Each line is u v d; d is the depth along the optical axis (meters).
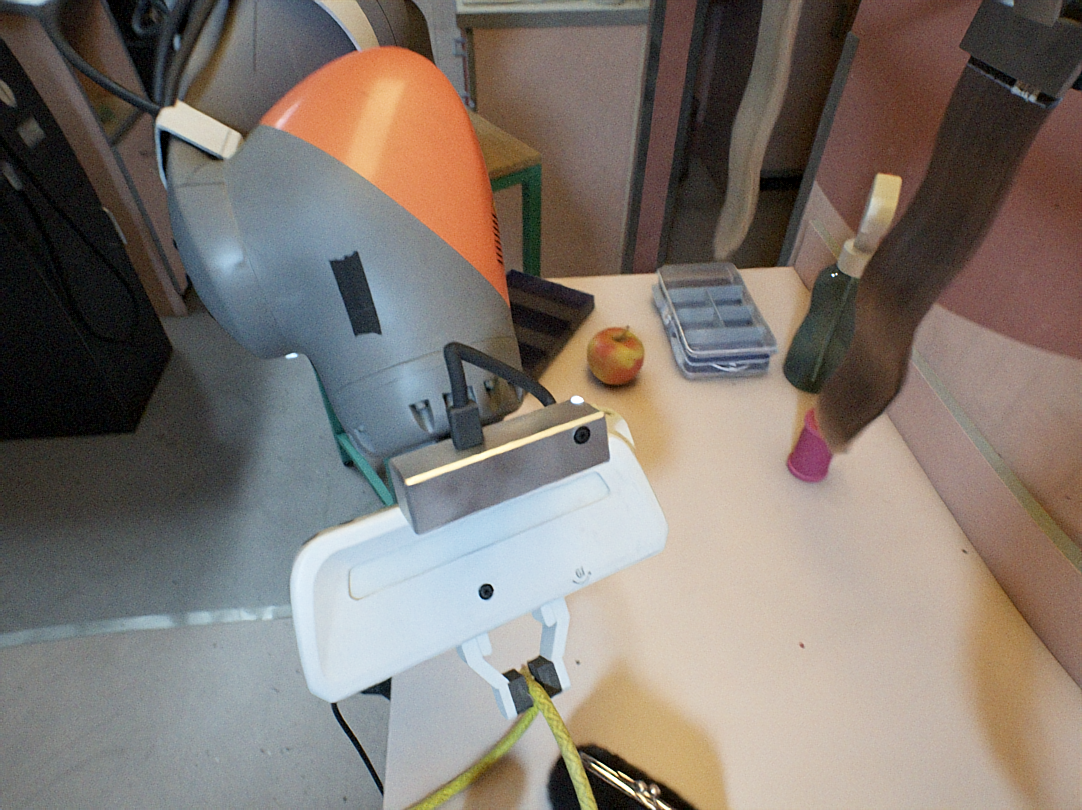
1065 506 0.508
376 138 0.309
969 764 0.463
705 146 2.968
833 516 0.602
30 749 1.286
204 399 1.923
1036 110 0.328
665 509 0.606
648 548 0.371
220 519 1.630
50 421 1.773
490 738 0.468
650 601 0.541
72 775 1.252
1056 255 0.503
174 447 1.793
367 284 0.309
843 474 0.636
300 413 1.884
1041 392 0.520
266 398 1.927
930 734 0.474
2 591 1.503
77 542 1.585
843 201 0.780
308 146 0.305
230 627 1.435
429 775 0.451
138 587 1.501
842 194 0.781
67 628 1.437
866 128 0.727
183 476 1.724
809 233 0.835
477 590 0.336
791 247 0.914
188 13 0.402
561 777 0.404
